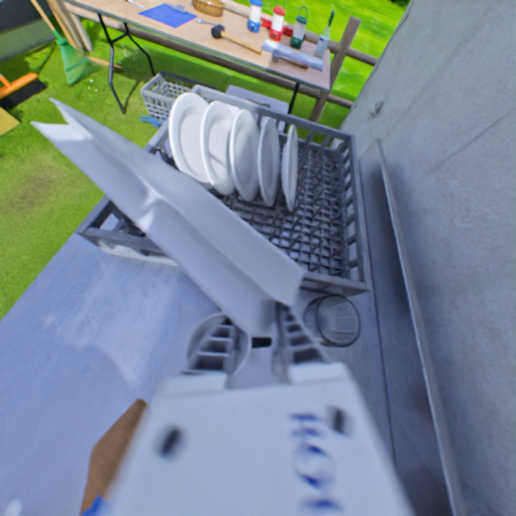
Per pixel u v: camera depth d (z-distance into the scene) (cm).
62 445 25.1
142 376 30.1
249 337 28.7
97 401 27.7
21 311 30.5
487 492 28.3
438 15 65.4
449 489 24.8
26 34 180.6
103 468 23.1
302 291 42.9
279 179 56.6
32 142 139.4
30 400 26.3
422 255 48.6
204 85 181.9
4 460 23.6
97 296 33.7
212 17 143.5
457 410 33.8
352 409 6.2
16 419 25.3
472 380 32.7
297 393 6.6
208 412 6.0
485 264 35.5
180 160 36.2
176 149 35.0
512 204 33.9
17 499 22.5
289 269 21.4
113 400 28.1
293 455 5.2
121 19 112.9
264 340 30.2
